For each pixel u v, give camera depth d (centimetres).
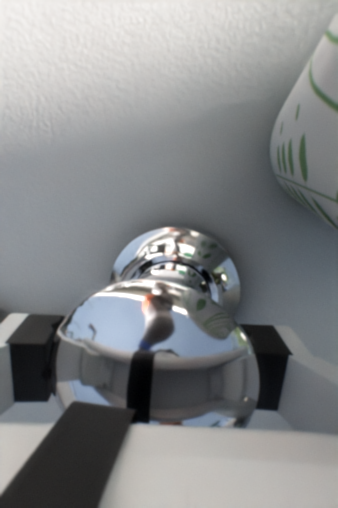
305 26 11.9
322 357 15.1
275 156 11.2
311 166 6.1
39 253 15.3
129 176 13.9
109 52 12.7
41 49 13.0
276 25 11.9
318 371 7.4
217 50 12.3
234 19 12.0
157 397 6.7
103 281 15.3
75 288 15.6
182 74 12.7
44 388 8.2
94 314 7.1
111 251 14.9
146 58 12.7
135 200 14.1
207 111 12.9
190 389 6.7
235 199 13.6
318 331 14.8
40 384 8.1
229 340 7.0
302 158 6.7
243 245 14.1
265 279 14.4
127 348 6.7
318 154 5.3
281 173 10.7
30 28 12.9
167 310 6.8
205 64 12.5
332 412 7.1
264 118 12.7
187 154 13.4
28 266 15.6
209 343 6.8
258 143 13.0
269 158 13.1
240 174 13.4
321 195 6.1
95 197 14.3
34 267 15.5
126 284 7.1
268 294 14.6
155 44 12.5
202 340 6.8
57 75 13.2
